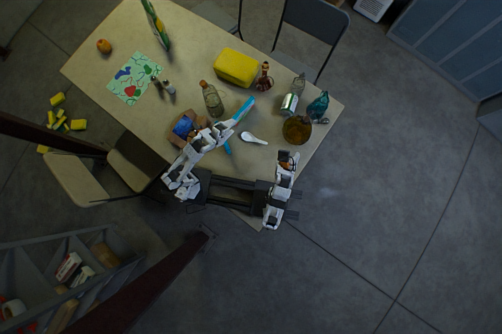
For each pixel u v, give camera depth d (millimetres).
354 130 1667
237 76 879
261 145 903
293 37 1817
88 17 1941
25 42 1943
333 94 1720
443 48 1516
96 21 1925
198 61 976
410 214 1549
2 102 1826
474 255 1474
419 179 1590
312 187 1604
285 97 884
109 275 1089
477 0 1043
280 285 1498
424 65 1751
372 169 1614
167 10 1034
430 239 1513
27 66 1881
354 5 1807
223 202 836
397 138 1648
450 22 1311
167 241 1567
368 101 1704
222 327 1458
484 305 1396
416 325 1409
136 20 1031
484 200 1542
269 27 1840
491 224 1506
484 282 1430
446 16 1299
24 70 1874
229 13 1878
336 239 1539
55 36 1924
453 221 1527
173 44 997
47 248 1575
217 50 983
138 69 979
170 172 589
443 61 1606
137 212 1607
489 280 1430
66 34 1919
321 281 1494
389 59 1765
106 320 419
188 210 1601
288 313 1464
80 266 1100
